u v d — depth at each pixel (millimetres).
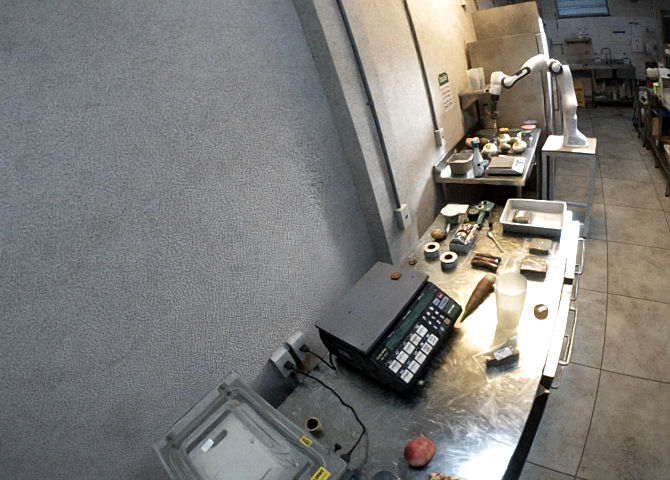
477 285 1230
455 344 1082
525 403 780
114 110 662
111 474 688
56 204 587
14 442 461
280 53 1021
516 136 2246
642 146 2905
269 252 1114
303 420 1008
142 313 788
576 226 1423
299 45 1077
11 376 492
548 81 2019
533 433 744
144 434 790
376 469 778
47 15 455
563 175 3034
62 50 518
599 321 1486
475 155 1789
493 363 933
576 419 1106
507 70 2198
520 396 807
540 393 822
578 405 1159
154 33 690
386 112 1379
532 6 1729
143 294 787
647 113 2823
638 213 2040
